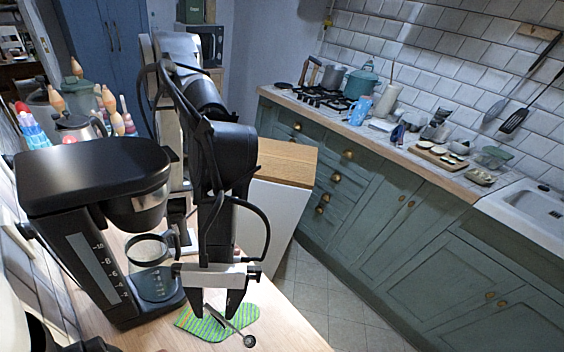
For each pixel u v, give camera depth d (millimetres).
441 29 1077
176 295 547
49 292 455
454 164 1042
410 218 1229
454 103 1164
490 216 955
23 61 2431
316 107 1395
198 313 355
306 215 1838
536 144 997
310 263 1967
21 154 289
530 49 890
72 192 248
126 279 567
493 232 973
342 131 1291
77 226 280
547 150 978
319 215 1732
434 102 1227
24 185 251
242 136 198
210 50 1915
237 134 196
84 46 1545
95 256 328
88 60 1609
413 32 1163
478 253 1044
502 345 1114
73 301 574
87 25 1473
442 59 1124
